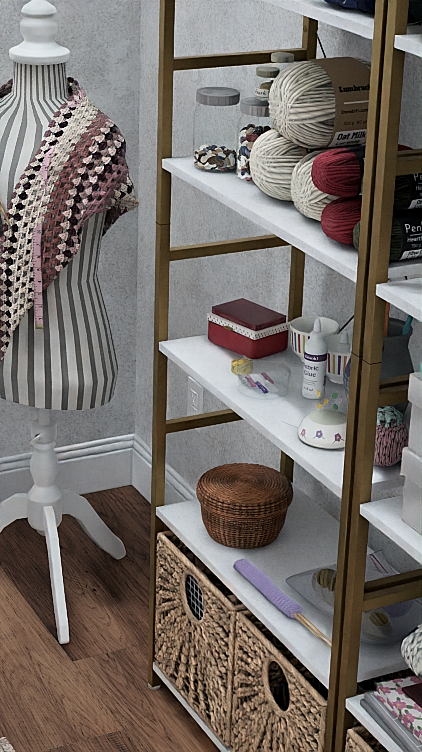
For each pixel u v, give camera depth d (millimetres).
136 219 3802
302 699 2626
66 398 3252
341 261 2312
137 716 3134
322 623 2692
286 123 2440
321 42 2936
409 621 2706
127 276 3847
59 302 3194
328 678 2541
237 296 3396
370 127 2179
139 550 3742
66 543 3763
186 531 2974
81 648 3351
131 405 3984
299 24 2997
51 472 3427
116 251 3809
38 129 3088
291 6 2321
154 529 3079
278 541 2949
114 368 3287
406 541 2260
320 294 3079
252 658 2795
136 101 3691
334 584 2726
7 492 3896
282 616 2708
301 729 2646
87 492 4001
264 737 2784
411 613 2730
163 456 3026
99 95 3644
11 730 3080
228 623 2846
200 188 2678
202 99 2682
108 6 3576
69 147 3053
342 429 2524
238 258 3366
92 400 3267
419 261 2323
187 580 3010
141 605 3517
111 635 3401
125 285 3853
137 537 3800
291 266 3019
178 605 3032
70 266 3170
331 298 3044
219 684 2923
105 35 3597
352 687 2490
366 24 2158
